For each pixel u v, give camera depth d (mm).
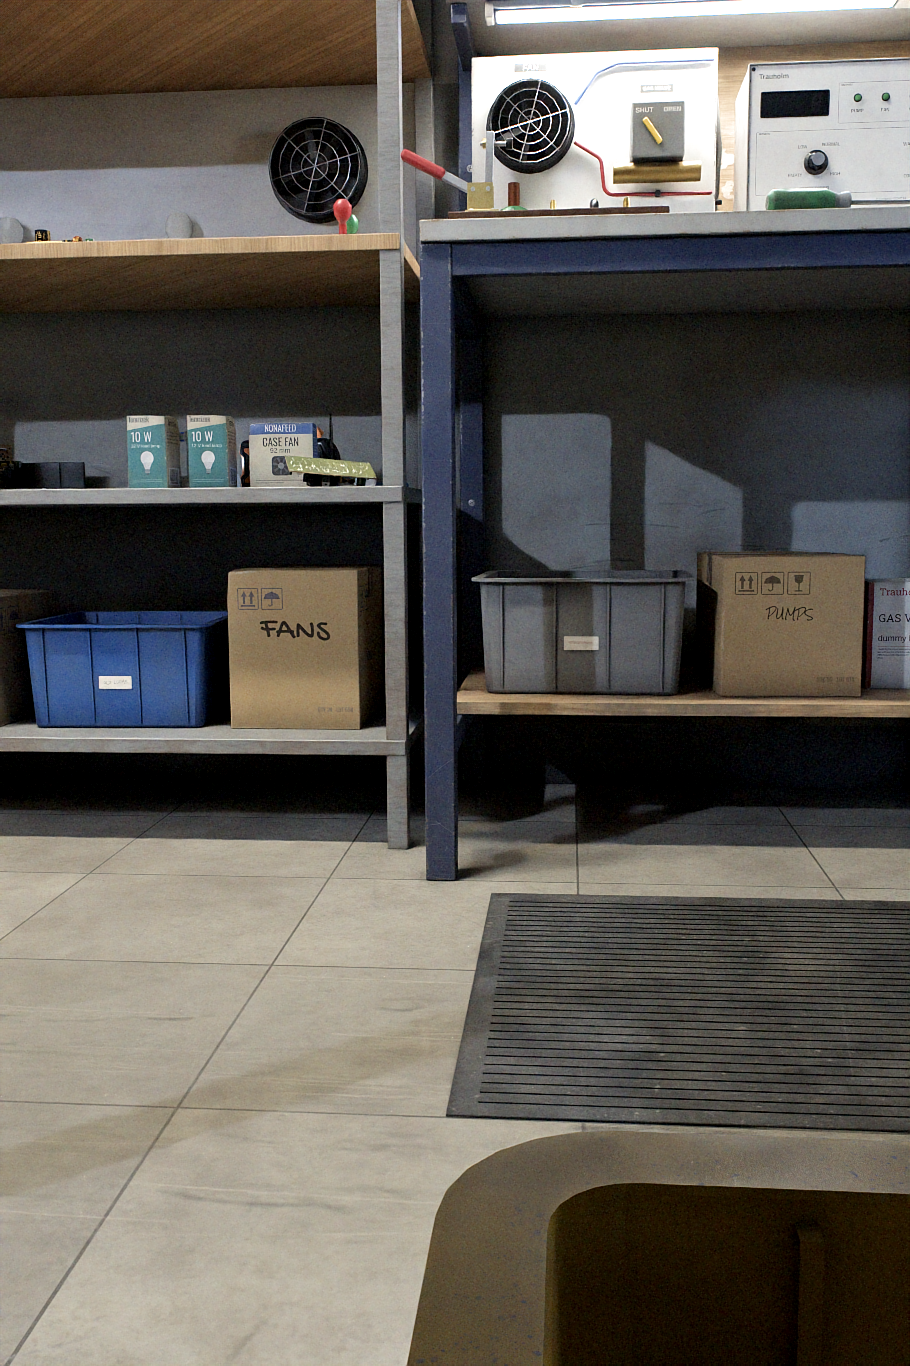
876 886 1627
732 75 2060
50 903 1579
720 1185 166
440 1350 134
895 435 2129
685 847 1824
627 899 1569
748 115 1773
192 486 1913
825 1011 1212
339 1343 735
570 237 1540
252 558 2256
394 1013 1222
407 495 1808
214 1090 1060
